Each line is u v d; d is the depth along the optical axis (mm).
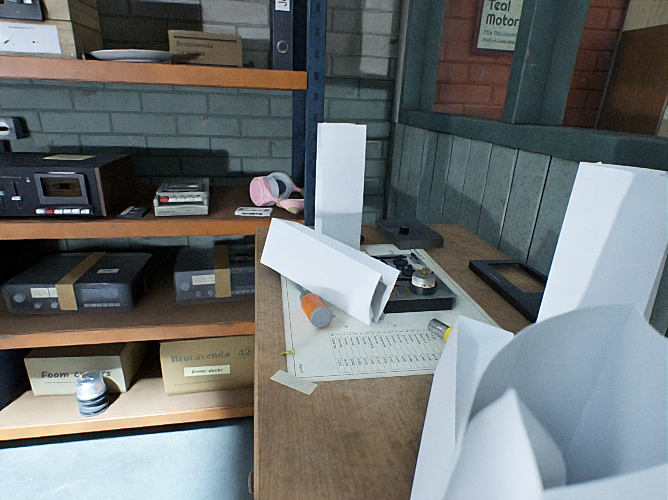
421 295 578
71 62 915
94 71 929
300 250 620
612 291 335
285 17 1061
